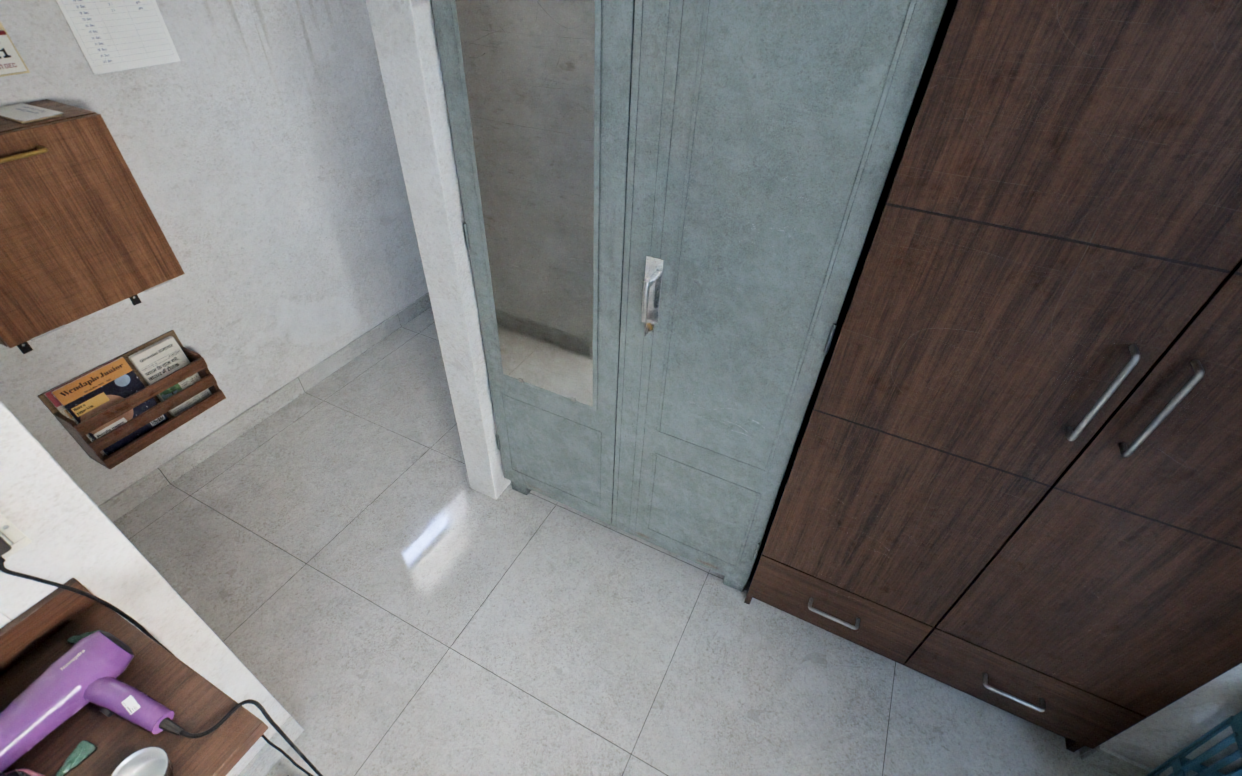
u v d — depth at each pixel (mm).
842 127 900
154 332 1874
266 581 1790
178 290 1899
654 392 1434
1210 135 703
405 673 1590
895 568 1377
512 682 1581
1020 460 1067
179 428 2050
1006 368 981
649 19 938
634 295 1285
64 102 1498
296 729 1442
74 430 1685
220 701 790
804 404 1244
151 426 1906
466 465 2020
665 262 1196
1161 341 853
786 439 1325
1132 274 822
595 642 1676
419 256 2870
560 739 1476
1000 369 986
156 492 2037
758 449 1384
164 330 1899
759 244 1077
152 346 1861
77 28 1470
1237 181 716
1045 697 1396
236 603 1731
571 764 1434
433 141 1243
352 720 1494
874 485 1259
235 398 2210
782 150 961
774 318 1154
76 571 866
